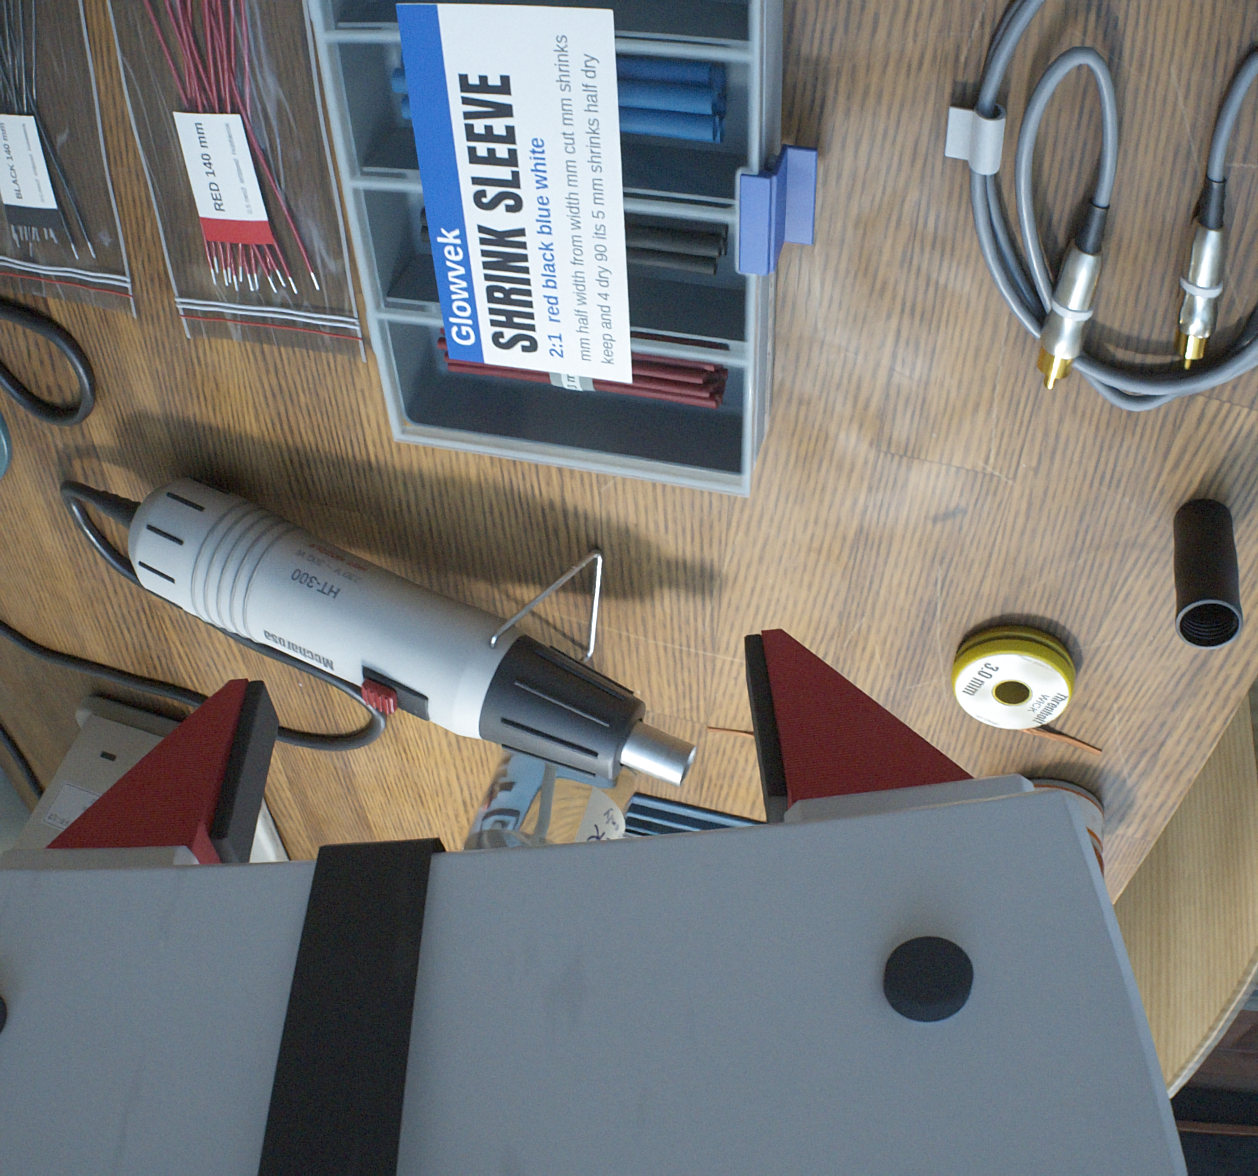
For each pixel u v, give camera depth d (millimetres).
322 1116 72
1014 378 322
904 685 422
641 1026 78
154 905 89
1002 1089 71
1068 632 382
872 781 118
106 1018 81
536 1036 79
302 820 629
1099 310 299
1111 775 426
